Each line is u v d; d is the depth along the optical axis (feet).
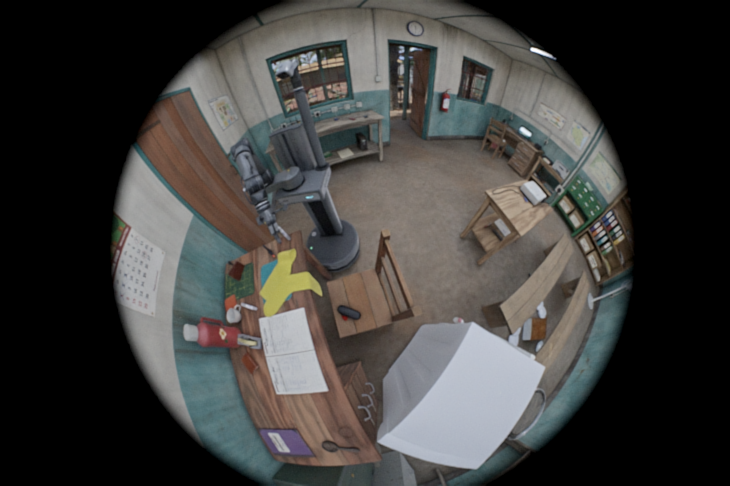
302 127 1.992
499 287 4.452
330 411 1.458
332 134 7.020
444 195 6.540
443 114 7.501
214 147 2.504
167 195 1.116
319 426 1.298
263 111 4.355
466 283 4.667
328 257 4.528
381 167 7.681
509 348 1.394
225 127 2.895
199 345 1.207
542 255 4.778
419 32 2.487
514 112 6.031
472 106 7.010
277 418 1.282
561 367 2.141
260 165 1.821
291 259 2.649
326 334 4.210
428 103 6.841
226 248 2.869
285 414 1.351
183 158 1.398
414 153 8.325
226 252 2.836
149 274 0.663
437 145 8.907
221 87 1.966
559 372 2.065
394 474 1.095
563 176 4.345
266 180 2.086
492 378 1.242
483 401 1.095
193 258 1.738
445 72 4.751
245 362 1.701
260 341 1.926
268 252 2.635
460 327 1.902
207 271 2.055
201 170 2.076
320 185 2.413
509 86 4.754
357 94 5.442
